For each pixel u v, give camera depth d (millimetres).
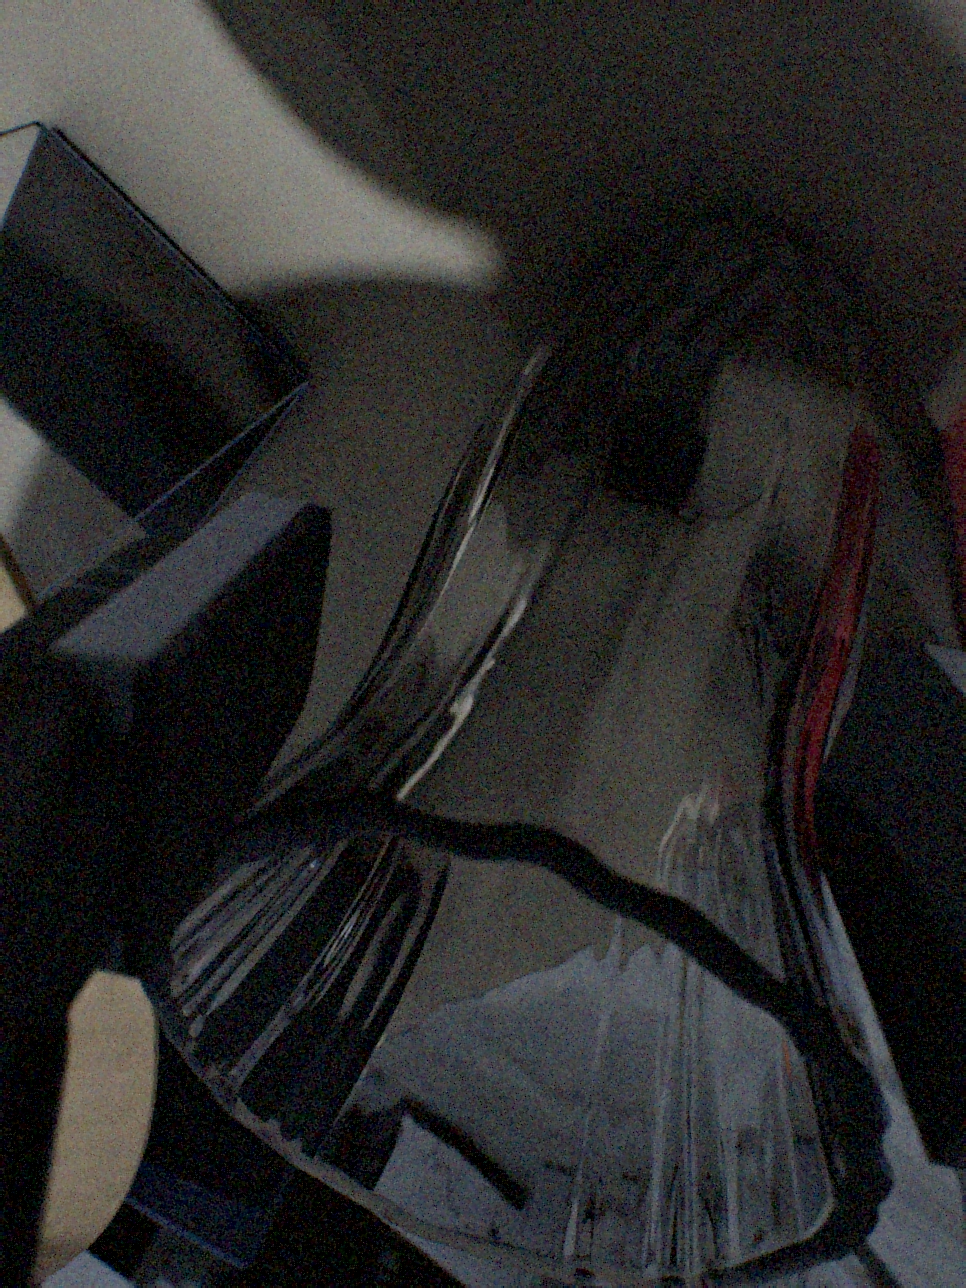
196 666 53
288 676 78
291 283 260
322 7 219
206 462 238
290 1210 1911
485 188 230
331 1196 1842
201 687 55
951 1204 1591
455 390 262
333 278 256
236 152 245
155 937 57
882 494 241
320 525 78
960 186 199
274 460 295
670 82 206
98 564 346
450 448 273
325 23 221
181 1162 291
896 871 69
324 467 291
